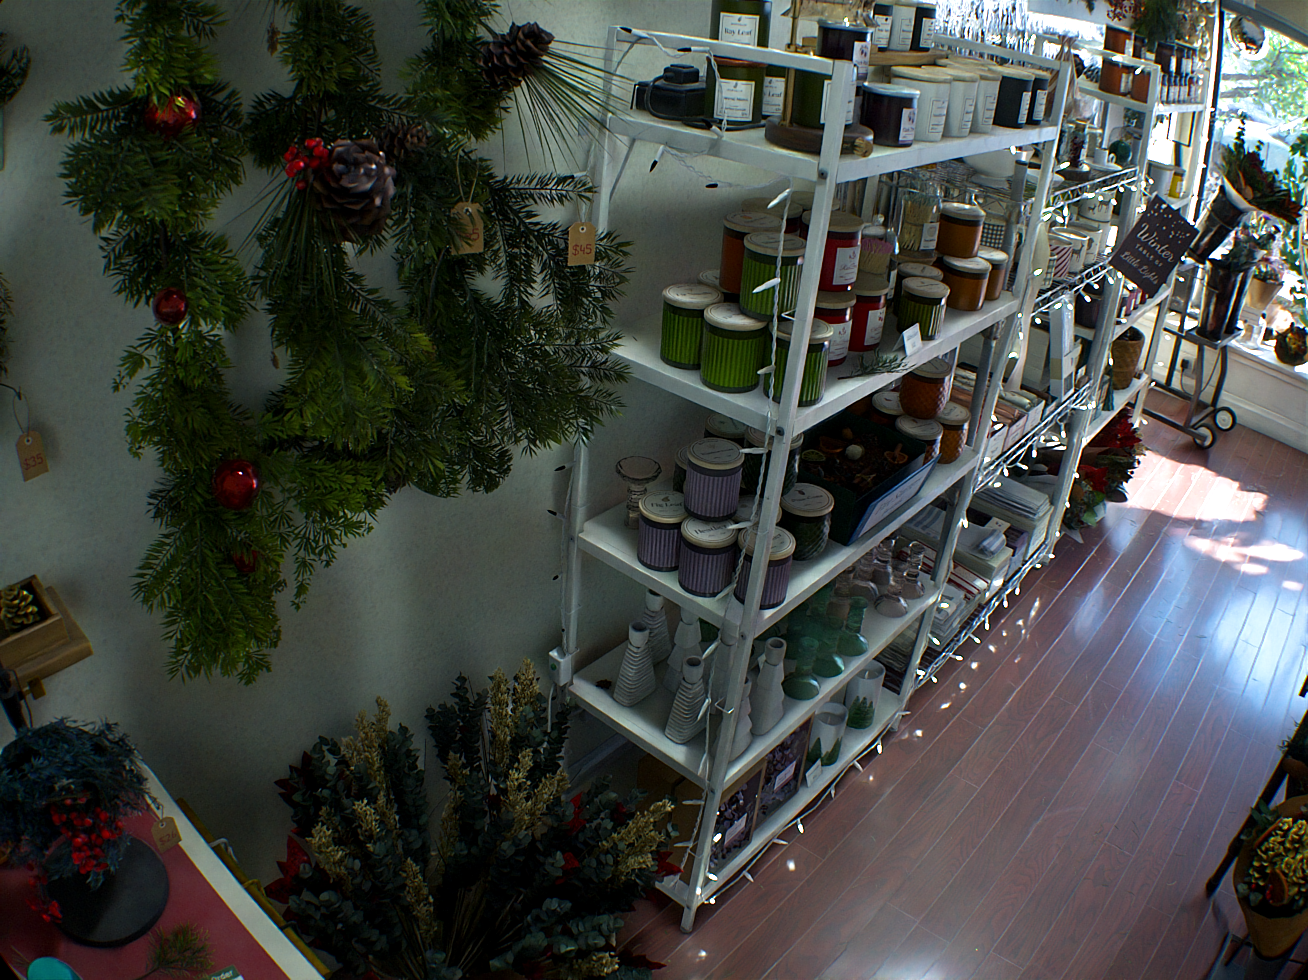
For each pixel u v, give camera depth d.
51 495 0.976
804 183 1.883
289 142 1.023
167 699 1.196
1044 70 2.591
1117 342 3.005
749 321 1.282
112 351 0.981
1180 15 3.478
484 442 1.339
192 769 1.265
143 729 1.178
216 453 1.027
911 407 1.811
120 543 1.070
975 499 2.823
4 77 0.697
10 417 0.904
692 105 1.281
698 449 1.463
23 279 0.862
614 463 1.757
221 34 0.930
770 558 1.415
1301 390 3.743
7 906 0.856
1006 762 2.225
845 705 2.173
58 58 0.788
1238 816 2.034
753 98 1.241
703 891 1.779
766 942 1.784
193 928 0.916
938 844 2.007
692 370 1.379
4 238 0.826
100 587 1.065
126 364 0.940
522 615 1.717
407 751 1.433
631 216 1.548
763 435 1.514
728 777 1.606
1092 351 2.577
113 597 1.084
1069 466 2.789
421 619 1.525
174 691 1.201
